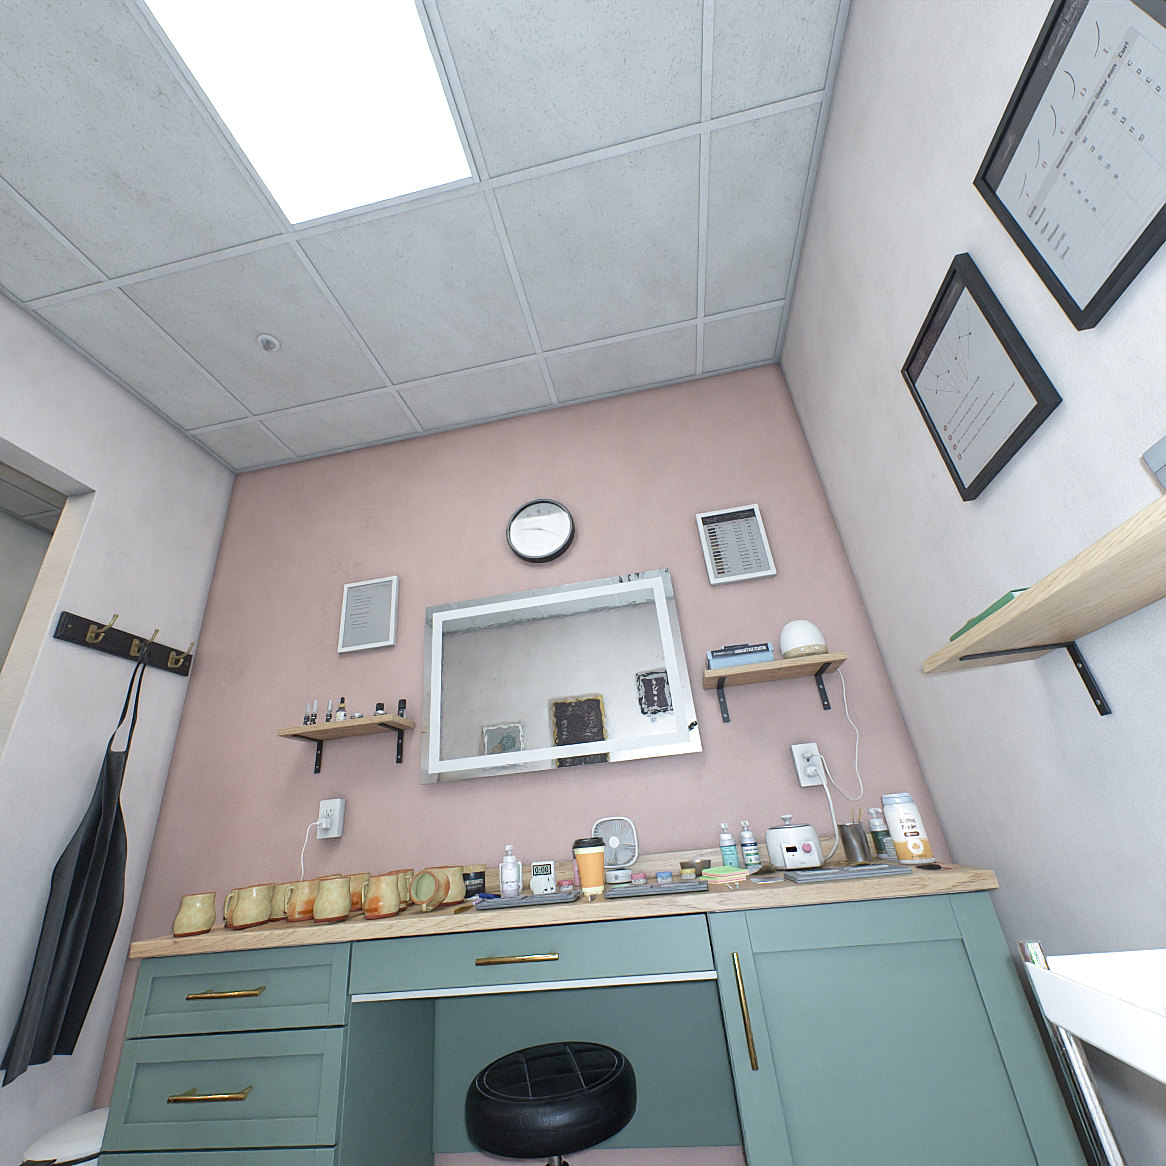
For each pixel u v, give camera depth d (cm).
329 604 209.8
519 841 161.8
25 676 156.1
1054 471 85.8
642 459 210.8
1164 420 67.1
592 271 176.1
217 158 138.9
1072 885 97.1
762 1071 94.3
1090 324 74.0
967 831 130.5
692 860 148.7
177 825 183.8
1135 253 65.1
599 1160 129.2
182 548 214.1
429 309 183.1
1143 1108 88.8
